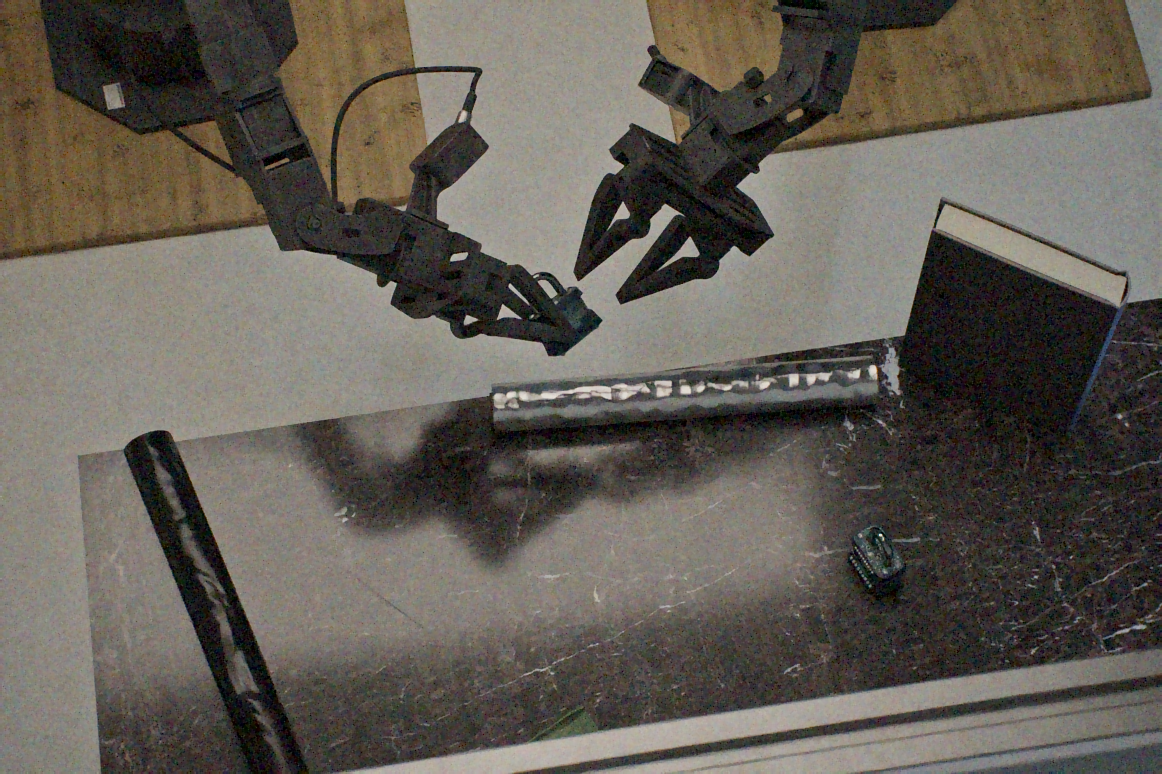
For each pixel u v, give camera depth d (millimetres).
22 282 2023
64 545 1920
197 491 1937
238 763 1839
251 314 2009
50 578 1908
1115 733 1150
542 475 1941
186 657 1876
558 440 1955
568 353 1991
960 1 2126
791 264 2027
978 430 1957
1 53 2107
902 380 1977
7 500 1937
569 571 1905
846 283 2019
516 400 1928
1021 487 1935
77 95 2078
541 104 2097
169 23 2022
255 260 2031
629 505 1930
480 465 1946
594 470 1943
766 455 1948
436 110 2095
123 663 1874
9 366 1989
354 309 2010
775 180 2063
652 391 1931
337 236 1736
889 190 2057
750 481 1938
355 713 1855
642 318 2005
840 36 1732
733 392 1932
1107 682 1161
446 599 1896
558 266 2027
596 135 2083
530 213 2050
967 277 1819
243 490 1937
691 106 1801
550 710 1856
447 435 1957
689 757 1154
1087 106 2092
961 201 2052
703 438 1955
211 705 1859
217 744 1846
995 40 2108
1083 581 1900
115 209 2039
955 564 1906
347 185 2049
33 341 1999
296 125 1734
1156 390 1972
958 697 1157
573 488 1936
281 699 1861
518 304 1839
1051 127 2084
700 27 2116
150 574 1906
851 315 2005
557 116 2092
